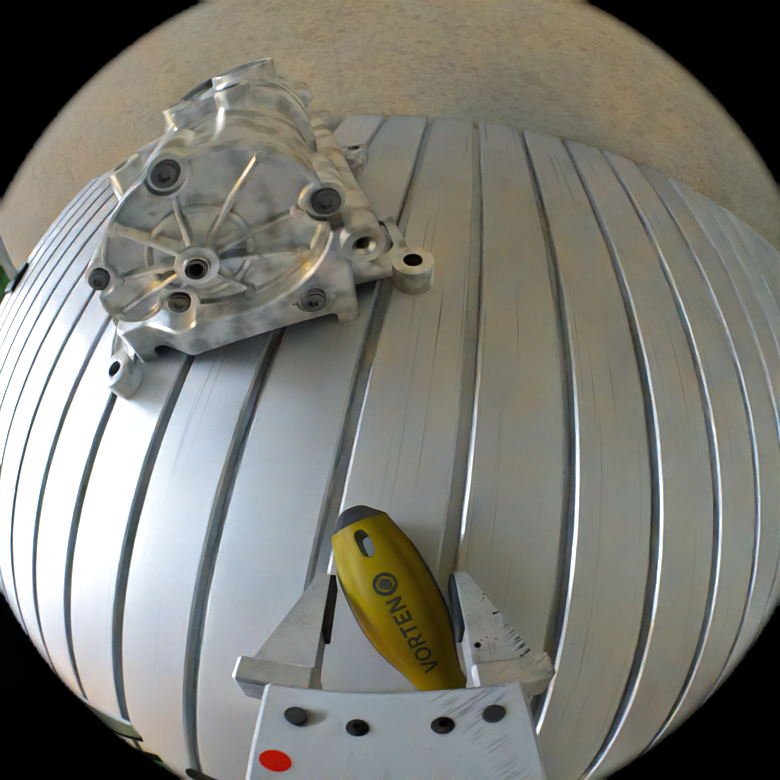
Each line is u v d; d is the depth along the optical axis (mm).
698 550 152
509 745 54
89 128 400
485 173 319
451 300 239
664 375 208
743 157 245
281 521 179
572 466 192
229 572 165
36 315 279
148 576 161
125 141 477
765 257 297
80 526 172
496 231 273
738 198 342
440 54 347
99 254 146
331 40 337
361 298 243
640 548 160
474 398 211
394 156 339
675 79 209
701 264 266
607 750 94
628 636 137
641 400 201
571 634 143
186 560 167
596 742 102
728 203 370
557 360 216
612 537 165
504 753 51
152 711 114
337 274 197
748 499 159
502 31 284
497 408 203
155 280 168
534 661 93
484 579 162
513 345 222
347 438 211
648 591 155
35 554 159
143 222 138
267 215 166
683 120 286
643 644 135
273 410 208
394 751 56
